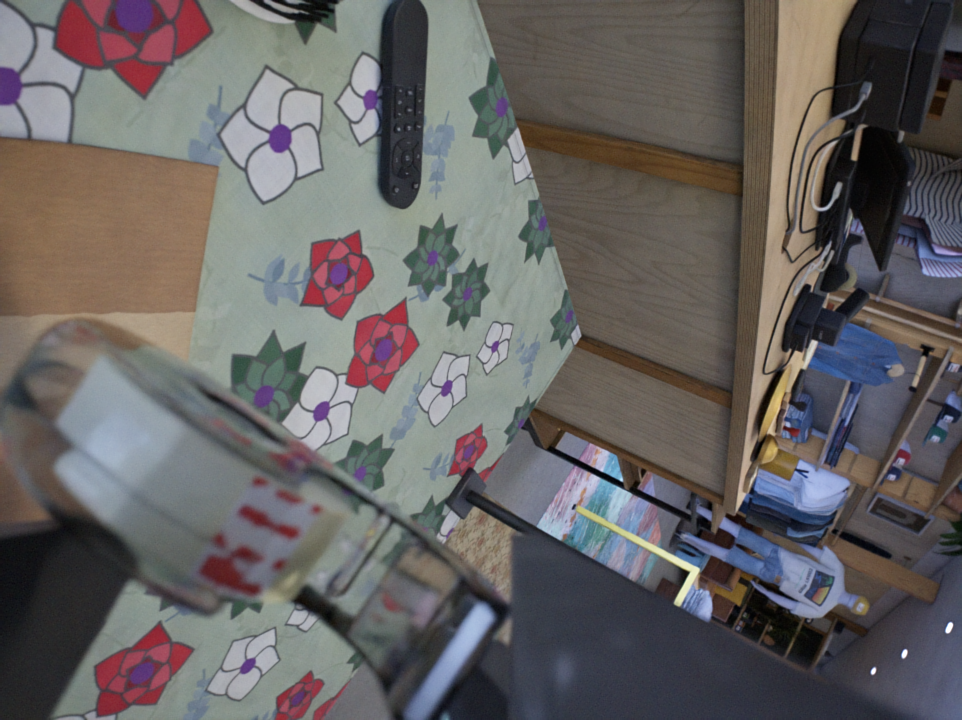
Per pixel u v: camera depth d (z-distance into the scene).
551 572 0.080
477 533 1.602
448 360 0.759
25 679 0.090
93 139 0.368
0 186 0.325
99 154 0.369
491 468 0.948
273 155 0.476
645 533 5.244
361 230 0.576
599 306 1.310
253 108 0.448
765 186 0.781
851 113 0.913
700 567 6.560
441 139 0.614
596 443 1.944
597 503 3.864
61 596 0.100
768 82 0.660
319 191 0.523
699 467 1.661
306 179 0.508
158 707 0.578
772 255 0.920
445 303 0.715
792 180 0.867
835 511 5.018
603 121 0.887
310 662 0.757
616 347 1.407
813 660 9.198
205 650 0.605
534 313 0.882
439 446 0.812
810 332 1.243
